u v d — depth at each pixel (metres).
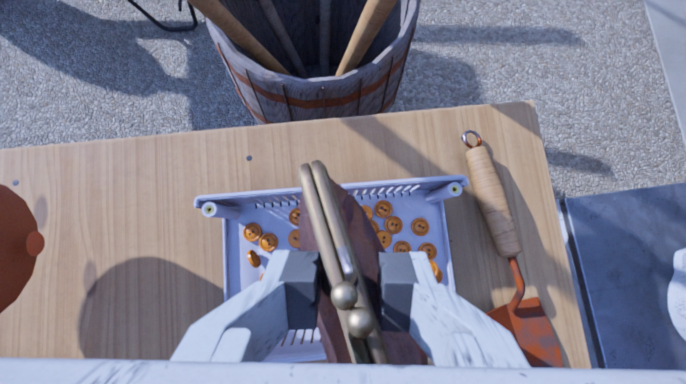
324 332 0.110
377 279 0.103
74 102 1.111
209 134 0.336
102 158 0.328
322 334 0.114
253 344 0.077
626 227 0.496
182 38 1.165
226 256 0.288
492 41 1.211
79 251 0.312
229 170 0.331
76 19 1.162
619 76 1.207
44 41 1.143
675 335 0.473
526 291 0.322
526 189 0.340
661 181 1.146
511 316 0.315
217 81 1.143
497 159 0.344
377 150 0.340
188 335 0.065
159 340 0.302
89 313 0.304
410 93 1.164
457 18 1.221
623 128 1.173
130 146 0.331
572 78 1.198
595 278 0.482
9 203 0.237
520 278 0.296
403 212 0.307
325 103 0.571
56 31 1.151
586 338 0.495
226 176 0.330
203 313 0.307
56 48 1.141
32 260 0.245
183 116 1.118
